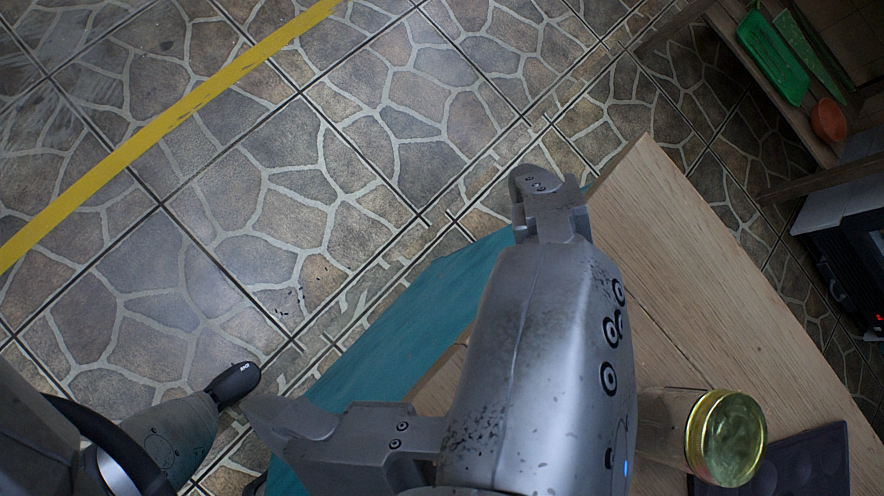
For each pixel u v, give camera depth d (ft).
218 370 3.592
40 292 3.302
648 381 1.425
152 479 0.242
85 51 3.661
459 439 0.359
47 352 3.252
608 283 0.435
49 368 3.238
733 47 4.567
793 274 5.500
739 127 5.623
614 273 0.459
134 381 3.404
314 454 0.449
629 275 1.465
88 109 3.606
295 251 3.907
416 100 4.432
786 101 4.634
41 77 3.527
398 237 4.171
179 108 3.819
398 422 0.458
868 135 5.416
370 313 3.997
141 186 3.642
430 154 4.382
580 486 0.321
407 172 4.291
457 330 1.720
